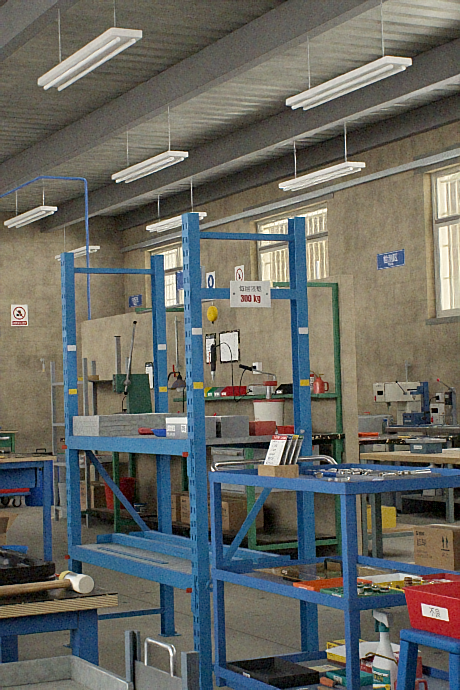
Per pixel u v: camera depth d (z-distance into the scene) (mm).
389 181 13394
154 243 18553
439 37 10298
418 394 12009
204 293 4988
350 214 14054
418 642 3629
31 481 8108
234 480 4454
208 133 13699
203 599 4931
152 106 11238
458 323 12397
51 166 13741
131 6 9198
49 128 13209
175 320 11147
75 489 6146
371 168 13685
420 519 11712
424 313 12879
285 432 8743
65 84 8256
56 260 19176
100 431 5866
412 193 13038
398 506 12308
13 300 18862
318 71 11272
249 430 5274
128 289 19489
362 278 13858
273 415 9086
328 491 3914
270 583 4237
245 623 6614
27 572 2622
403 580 4171
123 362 12288
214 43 10178
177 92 10787
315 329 9189
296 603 7200
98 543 6178
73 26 9645
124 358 12265
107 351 12640
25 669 2362
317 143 14432
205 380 10746
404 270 13174
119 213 19363
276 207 15362
